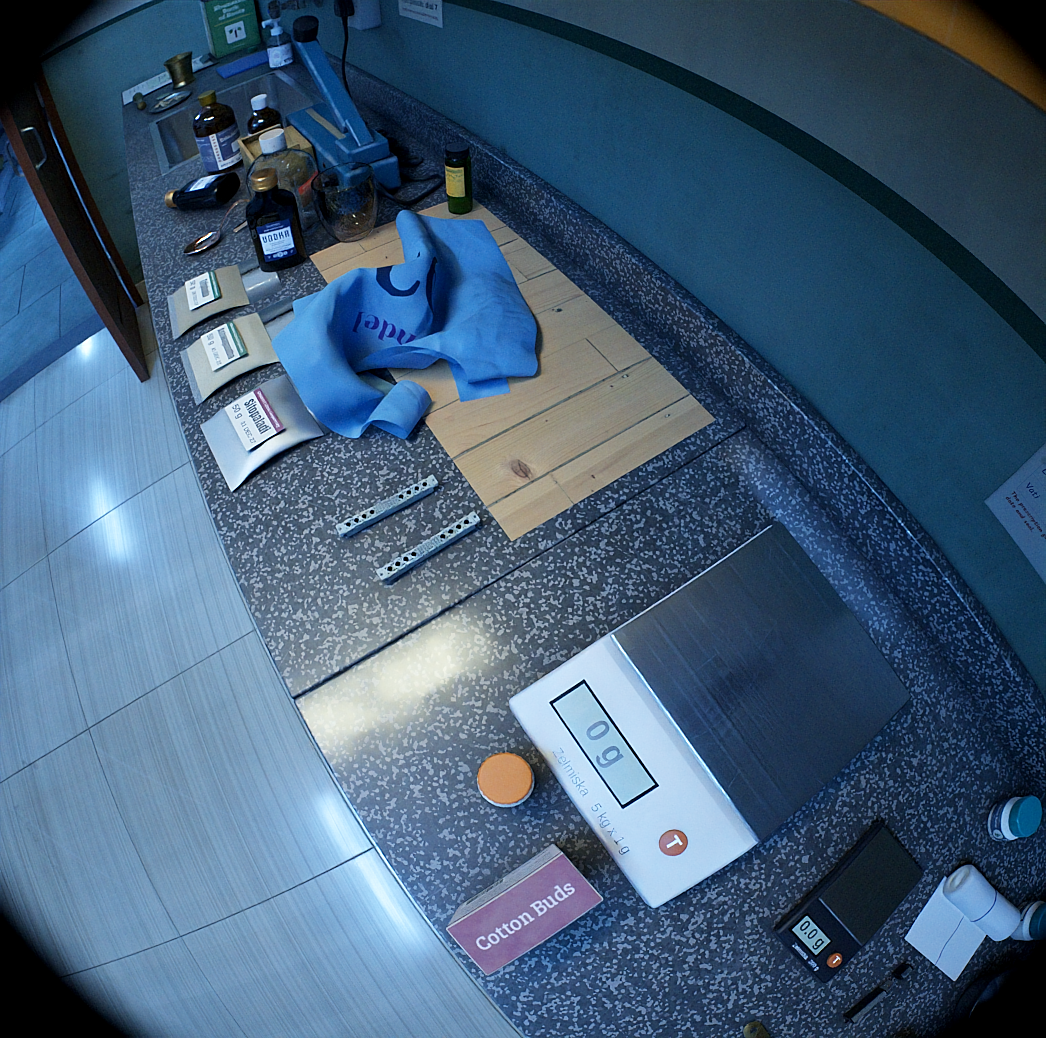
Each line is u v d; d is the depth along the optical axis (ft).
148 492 5.015
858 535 1.629
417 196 2.426
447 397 1.875
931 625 1.483
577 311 2.085
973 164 0.806
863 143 1.012
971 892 1.024
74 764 3.683
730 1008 1.023
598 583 1.592
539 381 1.916
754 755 1.181
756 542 1.436
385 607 1.539
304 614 1.517
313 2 2.804
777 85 1.096
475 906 0.989
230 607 4.515
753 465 1.791
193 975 2.945
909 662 1.482
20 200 8.704
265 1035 2.765
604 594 1.577
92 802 3.548
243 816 3.697
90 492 4.986
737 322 1.739
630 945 1.129
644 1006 1.040
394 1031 2.934
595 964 1.104
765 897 1.178
